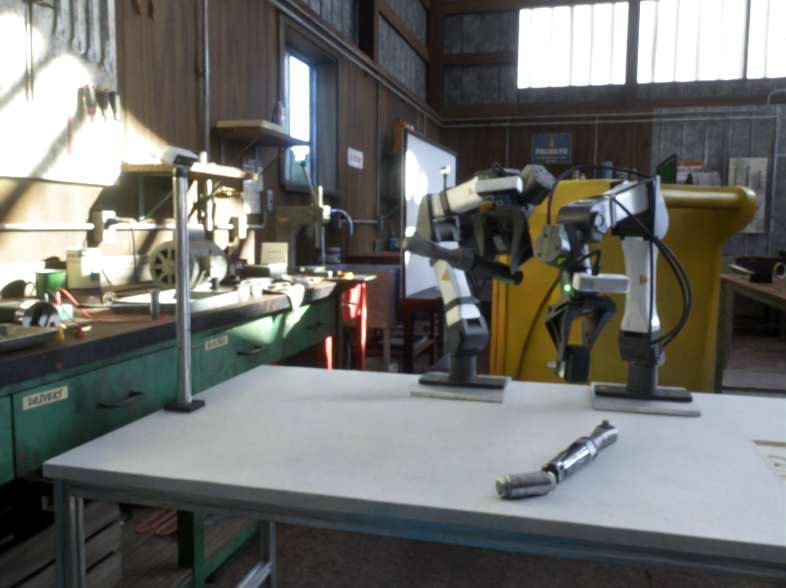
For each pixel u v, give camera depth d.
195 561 1.820
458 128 8.233
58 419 1.328
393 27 6.759
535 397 1.542
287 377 1.720
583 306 1.197
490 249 1.384
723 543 0.849
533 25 8.093
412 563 2.310
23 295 2.088
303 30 4.120
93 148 2.369
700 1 7.621
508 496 0.965
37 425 1.276
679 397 1.466
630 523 0.890
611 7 7.858
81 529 1.129
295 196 4.127
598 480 1.040
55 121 2.193
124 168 2.532
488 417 1.377
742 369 5.536
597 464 1.111
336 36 4.718
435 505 0.942
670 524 0.889
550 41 8.063
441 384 1.593
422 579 2.206
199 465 1.089
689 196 2.654
